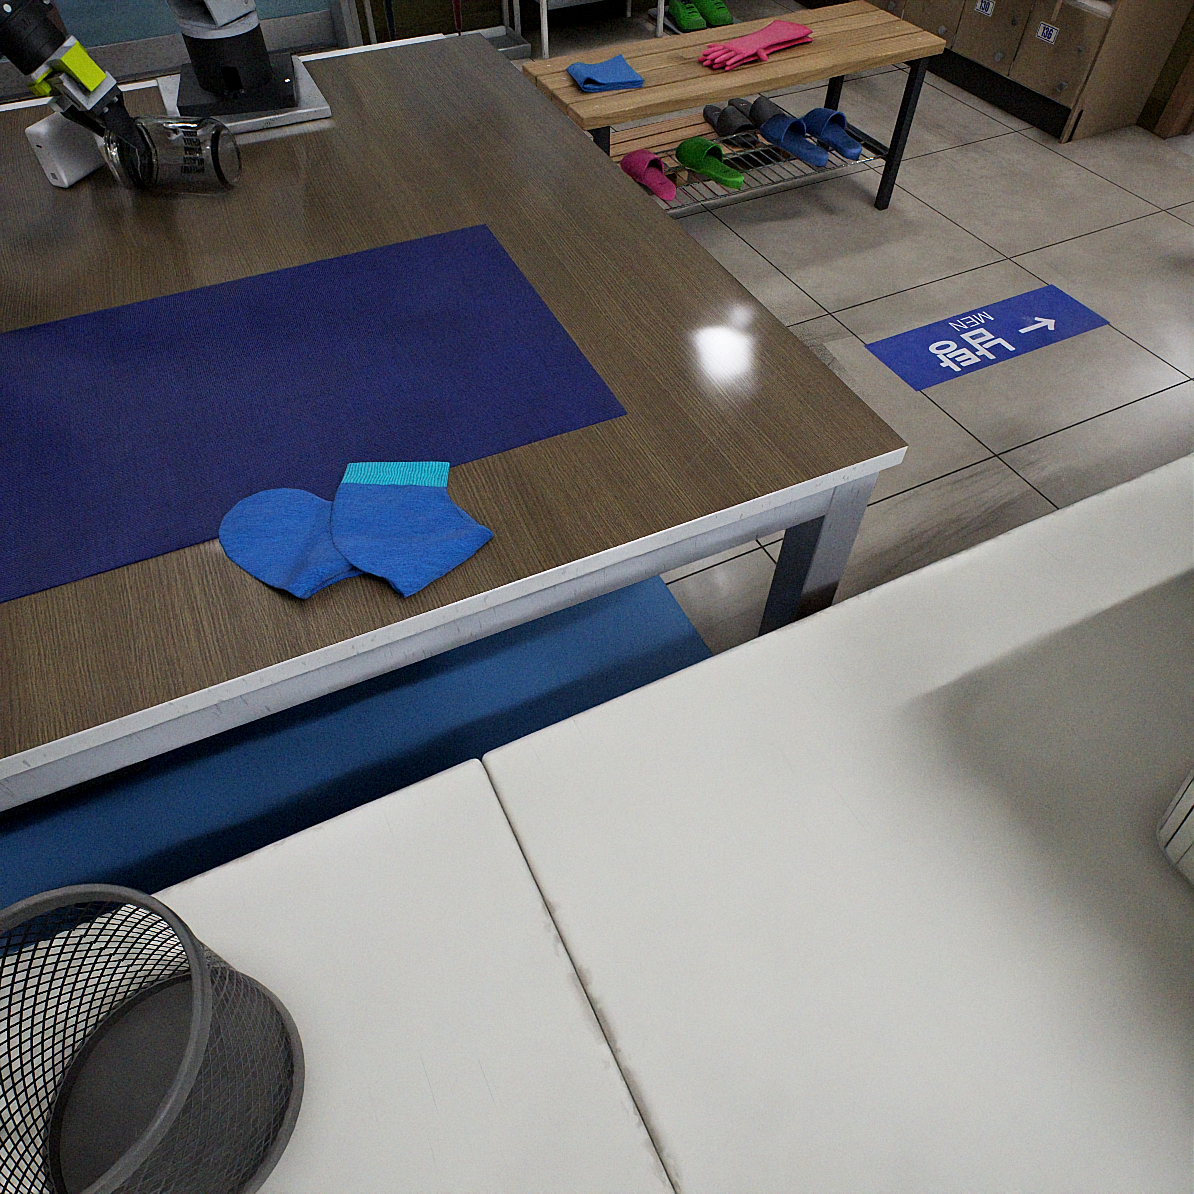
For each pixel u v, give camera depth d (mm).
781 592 840
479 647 1203
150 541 610
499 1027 301
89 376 732
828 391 717
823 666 397
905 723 377
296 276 831
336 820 350
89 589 585
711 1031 299
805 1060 293
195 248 869
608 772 363
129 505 633
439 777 362
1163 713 380
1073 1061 293
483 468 659
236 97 1040
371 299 805
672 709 382
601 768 364
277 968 313
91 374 734
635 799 355
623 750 369
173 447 674
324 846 343
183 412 701
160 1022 299
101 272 841
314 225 898
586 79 1965
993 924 322
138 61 3084
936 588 426
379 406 705
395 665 615
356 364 741
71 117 887
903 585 427
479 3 3241
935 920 323
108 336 770
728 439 679
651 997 306
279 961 315
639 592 1265
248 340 764
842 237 2368
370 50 1210
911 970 312
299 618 568
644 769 364
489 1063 293
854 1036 298
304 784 1071
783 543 803
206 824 1038
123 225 900
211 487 645
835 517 726
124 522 622
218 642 556
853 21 2230
